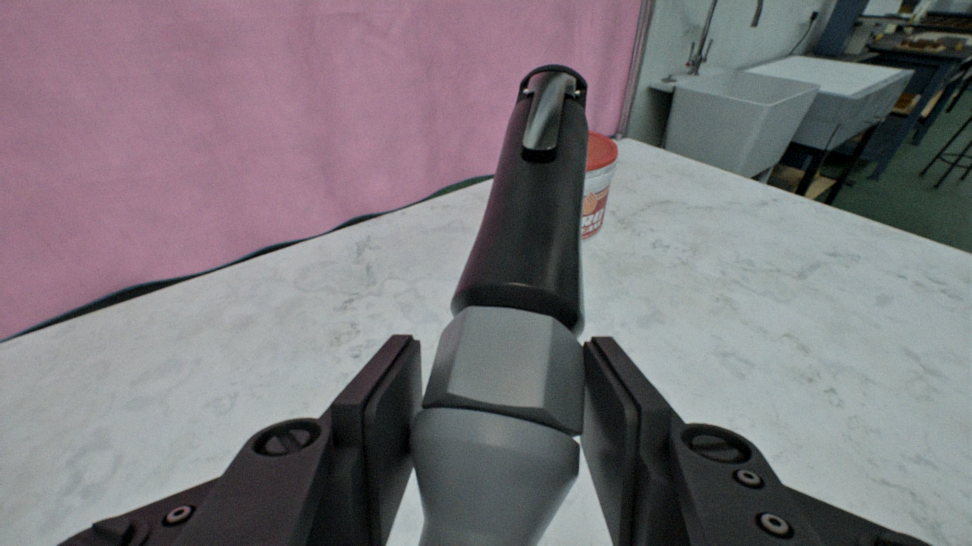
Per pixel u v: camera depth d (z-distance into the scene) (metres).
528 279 0.096
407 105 0.672
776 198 0.800
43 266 0.495
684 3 1.611
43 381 0.449
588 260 0.633
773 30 2.196
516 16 0.727
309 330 0.512
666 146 1.786
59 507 0.345
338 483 0.060
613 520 0.074
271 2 0.496
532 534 0.076
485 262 0.102
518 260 0.099
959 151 3.350
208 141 0.531
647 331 0.511
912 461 0.378
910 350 0.486
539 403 0.080
